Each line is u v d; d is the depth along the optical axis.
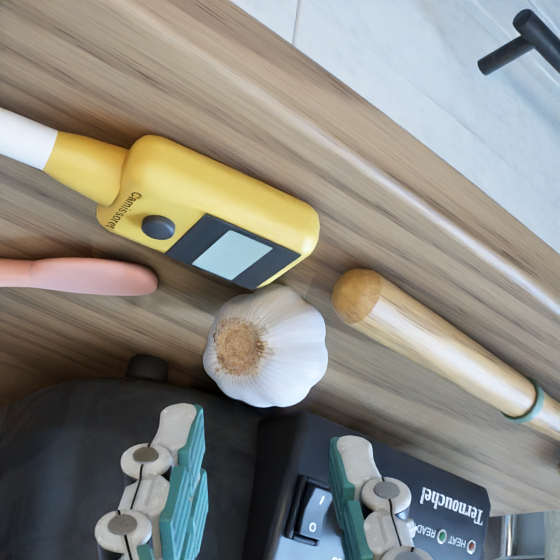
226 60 0.203
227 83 0.206
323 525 0.355
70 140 0.227
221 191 0.230
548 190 0.365
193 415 0.235
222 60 0.202
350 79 0.272
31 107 0.229
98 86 0.216
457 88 0.335
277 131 0.221
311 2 0.283
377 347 0.342
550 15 0.423
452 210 0.251
